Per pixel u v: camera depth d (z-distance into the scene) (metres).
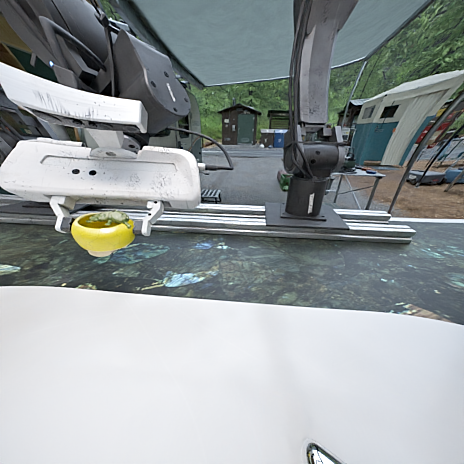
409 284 0.309
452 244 0.420
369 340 0.224
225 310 0.259
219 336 0.226
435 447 0.173
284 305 0.270
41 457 0.166
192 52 1.999
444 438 0.177
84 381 0.189
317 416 0.170
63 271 0.327
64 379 0.193
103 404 0.176
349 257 0.373
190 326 0.238
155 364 0.198
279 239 0.431
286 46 1.990
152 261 0.355
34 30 0.257
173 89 0.261
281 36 1.851
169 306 0.264
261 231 0.437
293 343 0.219
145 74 0.235
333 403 0.177
